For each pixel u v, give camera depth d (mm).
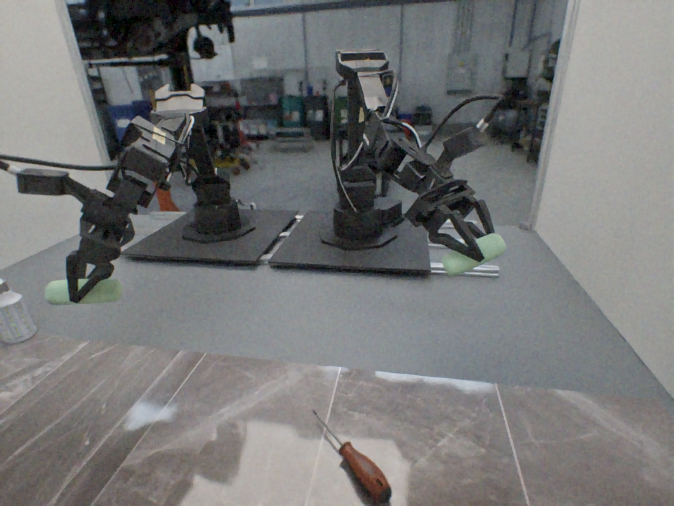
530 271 831
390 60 8592
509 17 7833
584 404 489
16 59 944
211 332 665
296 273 862
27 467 432
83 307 757
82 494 401
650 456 418
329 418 484
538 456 424
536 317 672
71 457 443
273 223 1105
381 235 965
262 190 4887
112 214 480
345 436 458
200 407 508
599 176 711
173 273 884
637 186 591
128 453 446
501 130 8367
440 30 8161
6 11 913
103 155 1217
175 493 399
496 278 808
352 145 884
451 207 569
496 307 706
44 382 561
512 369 554
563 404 490
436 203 500
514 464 416
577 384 522
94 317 722
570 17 838
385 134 565
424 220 511
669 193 517
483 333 635
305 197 4510
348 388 530
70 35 1071
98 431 476
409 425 469
